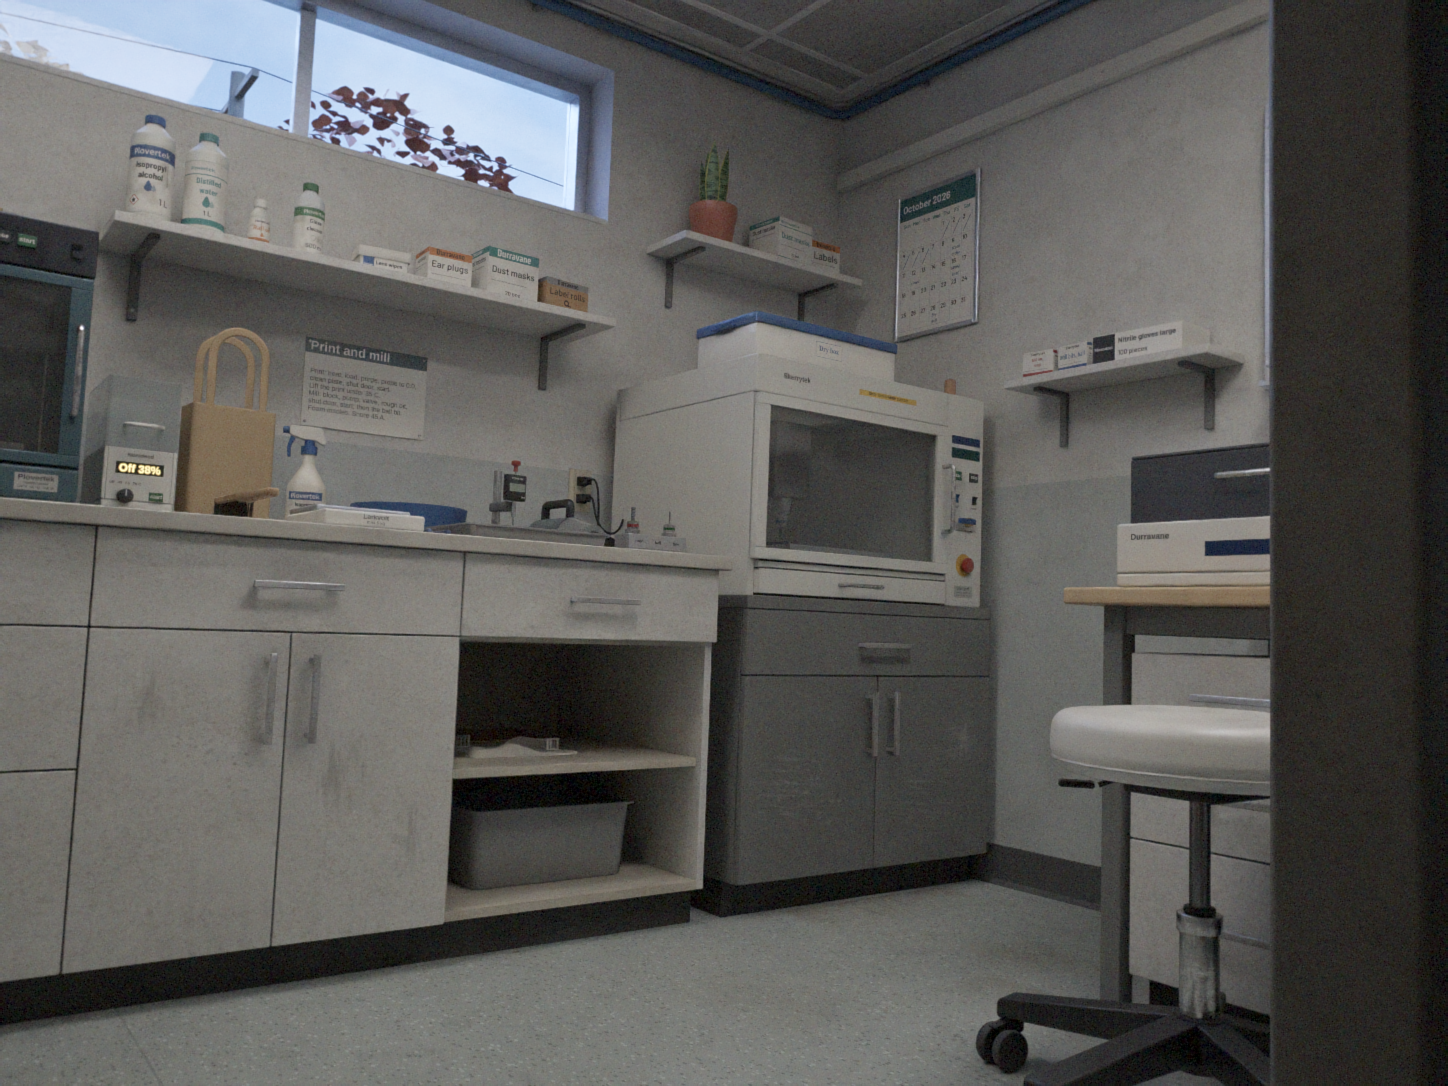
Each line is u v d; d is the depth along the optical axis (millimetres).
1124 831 2004
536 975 2107
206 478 2229
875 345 2959
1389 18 260
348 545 2052
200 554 1905
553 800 2720
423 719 2120
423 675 2124
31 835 1746
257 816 1940
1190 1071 1543
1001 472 3128
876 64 3587
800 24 3366
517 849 2375
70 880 1774
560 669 3043
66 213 2430
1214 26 2685
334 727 2023
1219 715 1514
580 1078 1641
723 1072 1683
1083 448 2921
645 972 2149
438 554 2152
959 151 3346
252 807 1936
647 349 3290
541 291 2920
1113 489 2841
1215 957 1559
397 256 2689
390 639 2090
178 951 1859
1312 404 267
